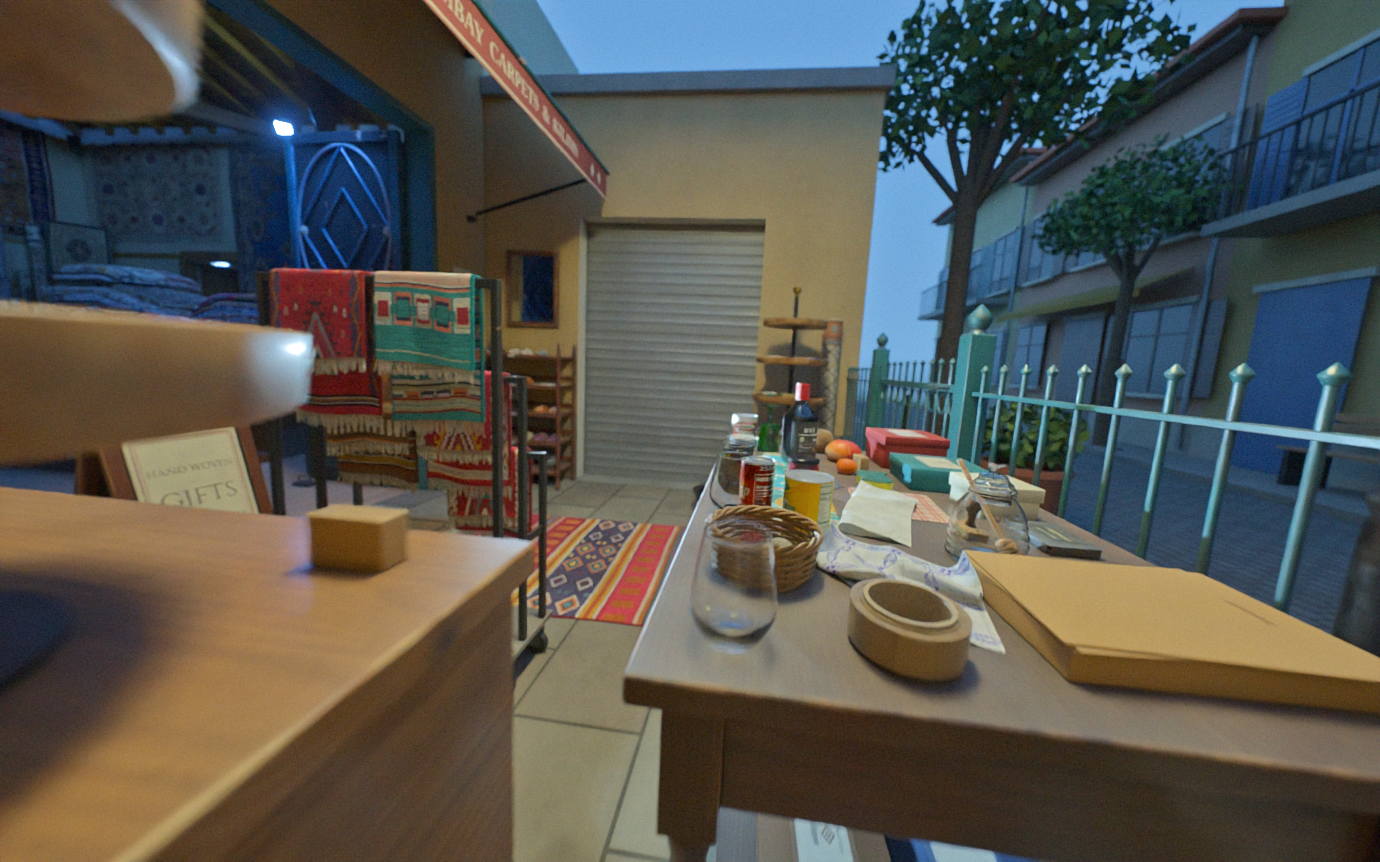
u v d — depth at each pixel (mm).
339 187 3098
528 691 1372
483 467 1373
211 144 6707
